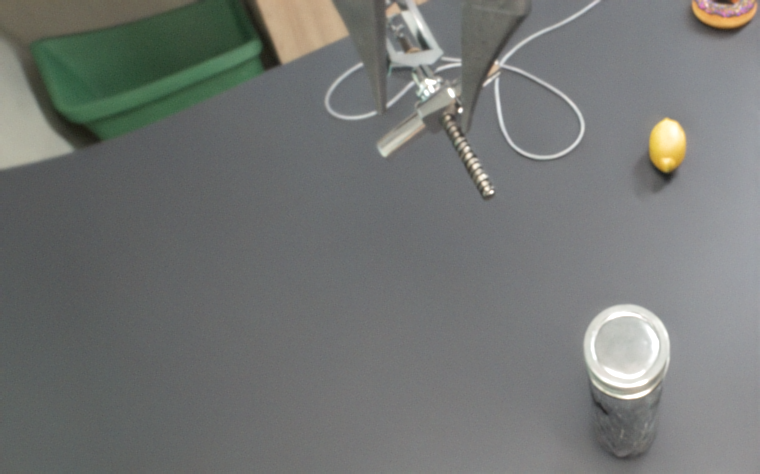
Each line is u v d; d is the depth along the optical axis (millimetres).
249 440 610
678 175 816
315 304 705
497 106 899
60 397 642
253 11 2207
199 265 741
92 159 854
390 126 882
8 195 812
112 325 692
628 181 811
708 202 787
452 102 403
